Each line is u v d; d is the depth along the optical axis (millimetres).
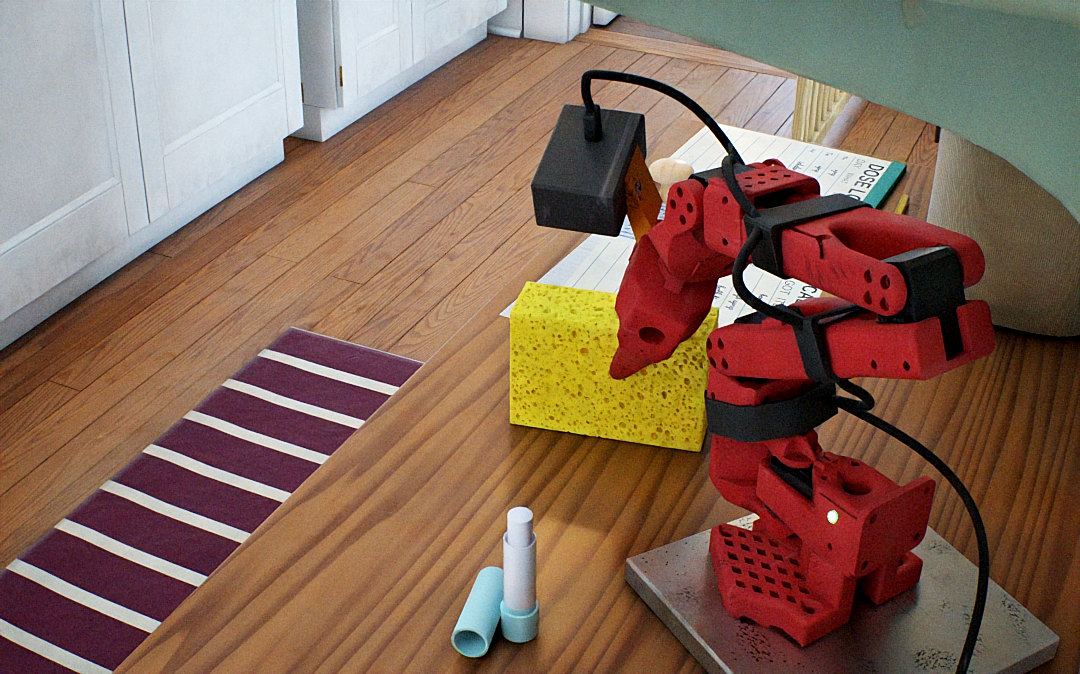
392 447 838
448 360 924
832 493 659
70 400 2307
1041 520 780
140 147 2589
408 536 765
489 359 926
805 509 672
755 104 3522
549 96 3542
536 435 851
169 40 2599
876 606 694
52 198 2401
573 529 773
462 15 3632
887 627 681
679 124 1286
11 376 2368
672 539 766
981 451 840
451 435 850
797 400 684
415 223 2900
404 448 837
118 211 2572
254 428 2237
